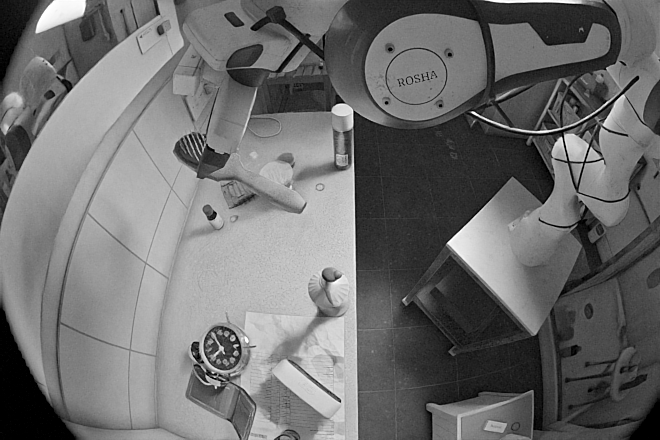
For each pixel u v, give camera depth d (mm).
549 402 826
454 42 113
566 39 108
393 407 989
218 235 606
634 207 1066
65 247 221
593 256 1417
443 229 1589
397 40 113
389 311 1297
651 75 130
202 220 629
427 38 111
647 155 907
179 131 587
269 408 380
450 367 1101
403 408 983
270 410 377
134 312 375
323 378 427
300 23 181
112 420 167
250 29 169
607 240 1349
